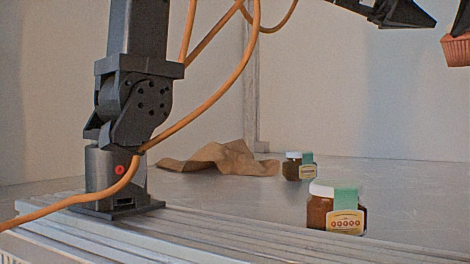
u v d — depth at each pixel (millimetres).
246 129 1318
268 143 1306
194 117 392
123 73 365
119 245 331
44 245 372
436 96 1017
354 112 1146
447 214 474
